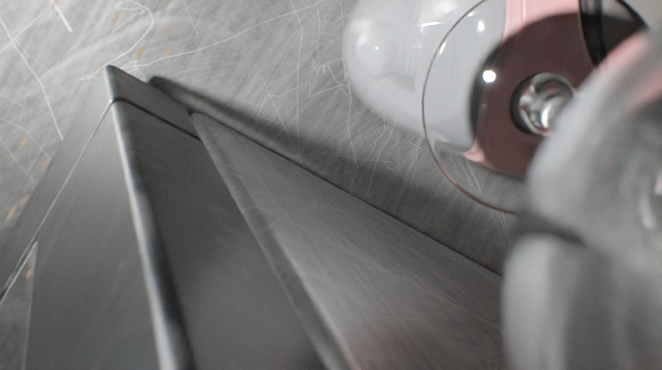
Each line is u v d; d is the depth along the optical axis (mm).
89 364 105
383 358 122
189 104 261
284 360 97
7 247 229
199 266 110
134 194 130
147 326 92
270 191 193
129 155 149
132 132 165
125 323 100
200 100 262
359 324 131
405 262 214
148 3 245
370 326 134
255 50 262
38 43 238
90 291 123
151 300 96
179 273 103
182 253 111
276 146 278
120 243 121
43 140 249
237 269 119
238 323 99
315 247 165
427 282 205
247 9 256
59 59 242
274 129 275
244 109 268
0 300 202
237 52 260
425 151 301
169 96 239
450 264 263
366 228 228
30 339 144
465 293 225
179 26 250
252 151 235
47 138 250
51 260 163
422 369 129
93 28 242
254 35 260
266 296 115
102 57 246
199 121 237
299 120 277
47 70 242
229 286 110
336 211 225
